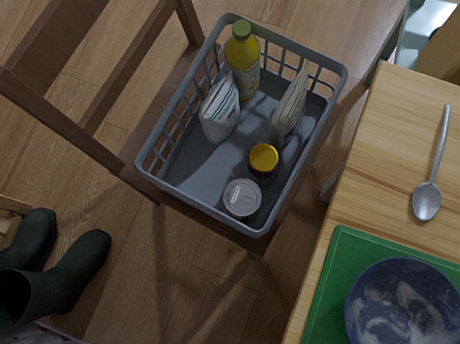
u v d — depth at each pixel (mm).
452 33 823
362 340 575
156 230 1405
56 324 1350
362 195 658
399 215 650
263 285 1360
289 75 1510
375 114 685
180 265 1380
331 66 829
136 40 833
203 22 1561
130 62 836
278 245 1386
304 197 1417
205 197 963
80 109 1501
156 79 1518
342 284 624
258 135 991
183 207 964
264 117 1000
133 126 1483
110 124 1486
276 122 822
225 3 1575
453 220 646
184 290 1363
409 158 668
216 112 848
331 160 1441
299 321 621
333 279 626
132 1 1586
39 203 1433
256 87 963
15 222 1380
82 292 1369
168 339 1333
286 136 902
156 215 1416
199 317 1344
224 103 853
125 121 1487
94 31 1564
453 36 813
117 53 1543
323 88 1496
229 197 853
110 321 1348
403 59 1027
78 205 1429
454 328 558
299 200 1415
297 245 1384
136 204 1425
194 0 1581
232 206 849
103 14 1577
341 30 1542
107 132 1480
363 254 633
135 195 1431
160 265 1381
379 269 579
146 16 1572
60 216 1422
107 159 910
